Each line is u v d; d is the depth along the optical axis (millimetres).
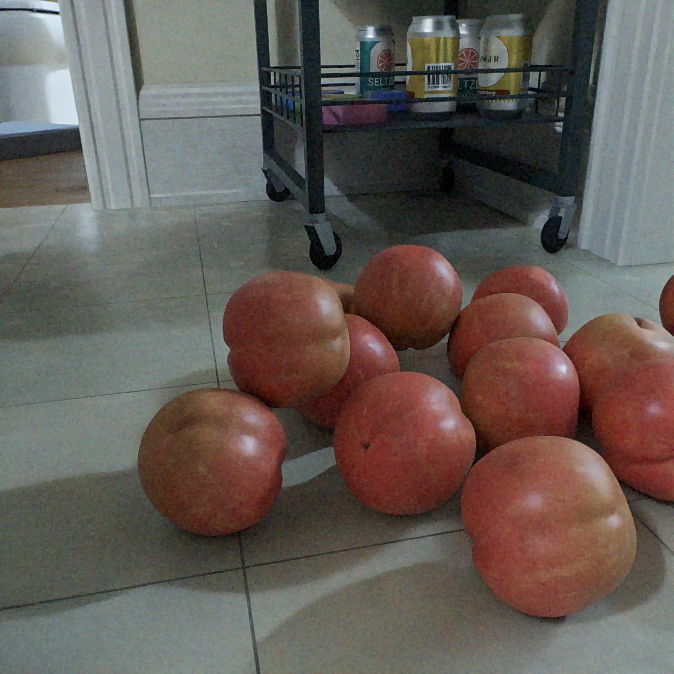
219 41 1161
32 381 576
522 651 309
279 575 357
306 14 721
